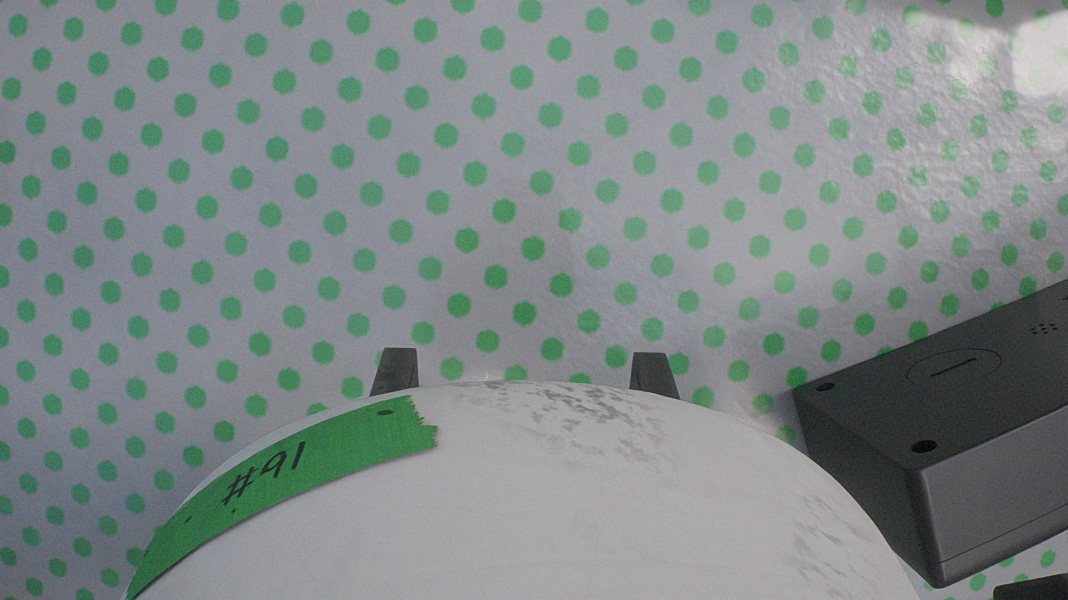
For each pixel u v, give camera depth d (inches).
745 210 7.89
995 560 5.64
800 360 8.17
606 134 7.71
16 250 7.55
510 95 7.60
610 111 7.67
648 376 3.46
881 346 8.19
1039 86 7.85
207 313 7.76
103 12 7.24
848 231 7.98
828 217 7.95
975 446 5.53
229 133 7.51
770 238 7.95
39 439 7.86
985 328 7.74
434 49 7.49
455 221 7.76
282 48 7.41
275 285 7.76
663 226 7.87
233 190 7.59
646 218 7.85
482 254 7.82
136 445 7.93
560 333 7.98
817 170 7.87
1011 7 7.71
